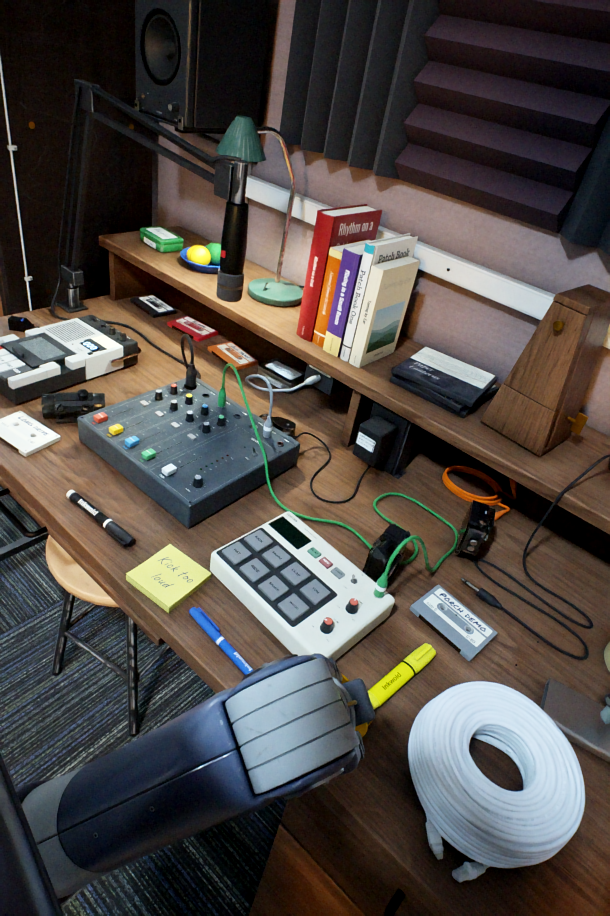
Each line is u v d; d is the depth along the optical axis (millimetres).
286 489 935
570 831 537
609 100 795
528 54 810
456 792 539
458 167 948
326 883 711
